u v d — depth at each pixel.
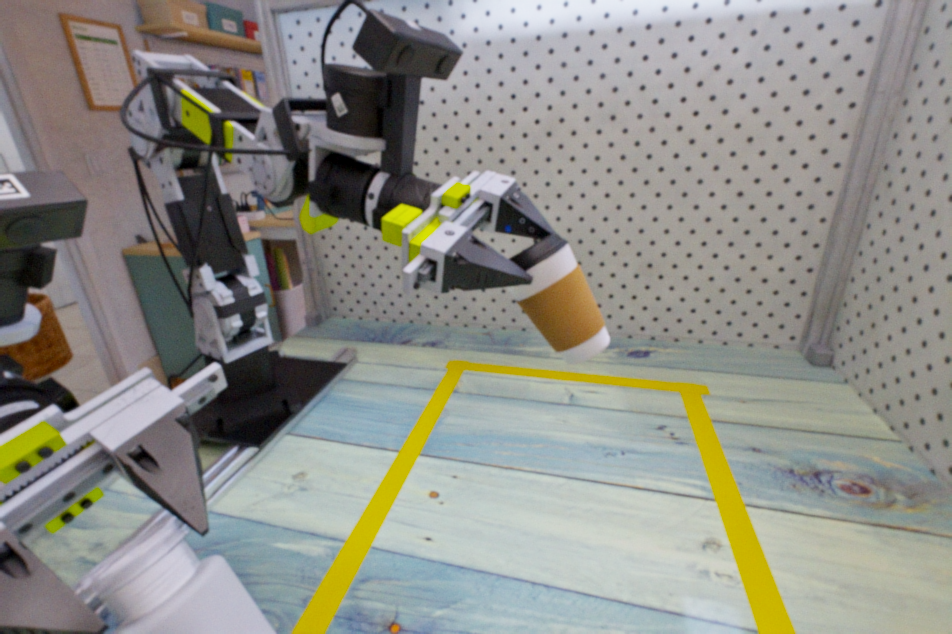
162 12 1.967
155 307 2.076
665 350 0.850
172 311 2.056
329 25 0.391
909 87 0.618
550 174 0.826
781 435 0.612
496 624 0.398
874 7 0.629
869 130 0.658
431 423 0.673
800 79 0.680
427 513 0.517
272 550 0.480
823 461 0.563
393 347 0.916
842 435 0.606
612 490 0.535
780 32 0.666
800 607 0.399
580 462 0.582
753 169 0.740
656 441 0.613
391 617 0.408
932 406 0.542
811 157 0.713
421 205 0.390
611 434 0.631
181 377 2.210
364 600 0.424
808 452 0.579
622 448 0.603
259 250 2.225
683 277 0.833
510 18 0.751
